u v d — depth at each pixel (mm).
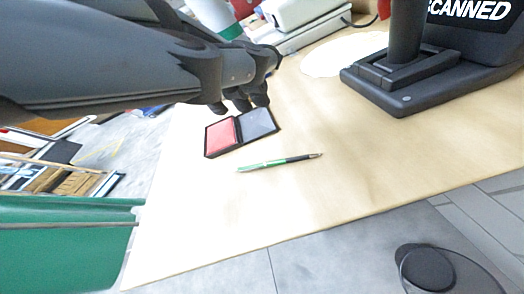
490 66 165
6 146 2169
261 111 314
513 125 153
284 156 229
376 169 173
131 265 210
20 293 519
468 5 149
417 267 711
